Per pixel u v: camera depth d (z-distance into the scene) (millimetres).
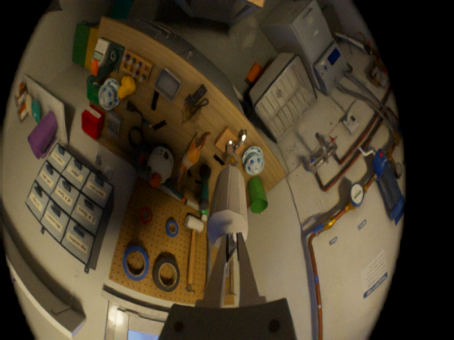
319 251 386
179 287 525
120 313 385
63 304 161
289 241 573
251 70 1047
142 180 648
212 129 566
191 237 653
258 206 730
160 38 434
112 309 379
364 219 198
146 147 587
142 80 386
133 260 456
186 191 823
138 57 350
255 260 730
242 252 126
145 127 568
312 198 505
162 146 606
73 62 533
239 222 191
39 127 186
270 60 941
